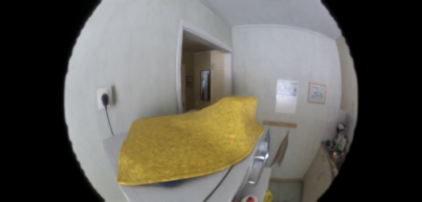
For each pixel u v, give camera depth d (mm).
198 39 903
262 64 1285
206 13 850
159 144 219
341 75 542
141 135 247
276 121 1286
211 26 954
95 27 132
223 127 272
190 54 3109
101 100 264
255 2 689
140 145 200
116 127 351
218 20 1063
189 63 3127
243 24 1271
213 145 239
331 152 500
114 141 202
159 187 113
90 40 143
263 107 1363
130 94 422
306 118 1038
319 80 864
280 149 1239
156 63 535
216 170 166
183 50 2806
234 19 1155
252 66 1359
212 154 211
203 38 881
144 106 499
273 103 1285
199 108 3264
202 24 828
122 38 317
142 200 73
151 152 185
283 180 1209
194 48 2678
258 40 1242
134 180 103
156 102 567
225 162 188
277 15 808
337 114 668
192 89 3375
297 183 978
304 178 905
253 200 209
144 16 376
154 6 399
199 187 128
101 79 270
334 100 714
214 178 150
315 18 422
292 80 1105
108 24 206
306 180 790
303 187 734
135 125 328
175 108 698
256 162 365
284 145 1199
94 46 185
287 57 1086
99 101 257
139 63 443
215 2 790
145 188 101
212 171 162
